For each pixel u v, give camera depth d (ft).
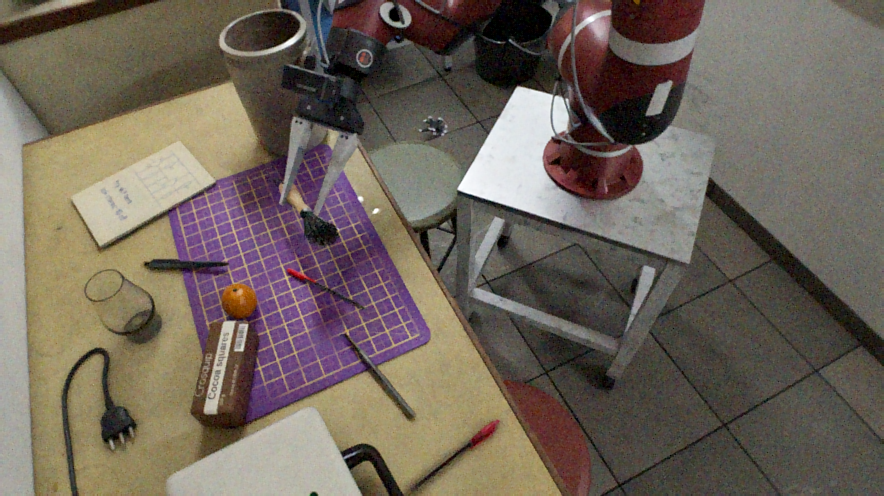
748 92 5.181
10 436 2.151
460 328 2.523
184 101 3.582
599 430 4.666
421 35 2.622
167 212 3.007
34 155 3.327
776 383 4.851
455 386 2.358
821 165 4.769
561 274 5.622
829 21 4.241
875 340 4.879
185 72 4.102
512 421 2.259
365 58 2.435
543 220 3.555
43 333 2.578
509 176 3.751
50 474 2.186
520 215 3.625
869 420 4.620
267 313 2.593
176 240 2.874
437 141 6.856
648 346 5.112
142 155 3.288
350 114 2.550
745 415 4.692
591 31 2.616
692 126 6.005
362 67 2.439
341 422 2.281
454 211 4.195
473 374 2.387
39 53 3.559
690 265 5.632
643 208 3.544
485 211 3.750
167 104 3.570
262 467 1.886
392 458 2.187
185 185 3.083
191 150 3.298
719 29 5.210
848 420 4.630
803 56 4.547
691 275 5.559
